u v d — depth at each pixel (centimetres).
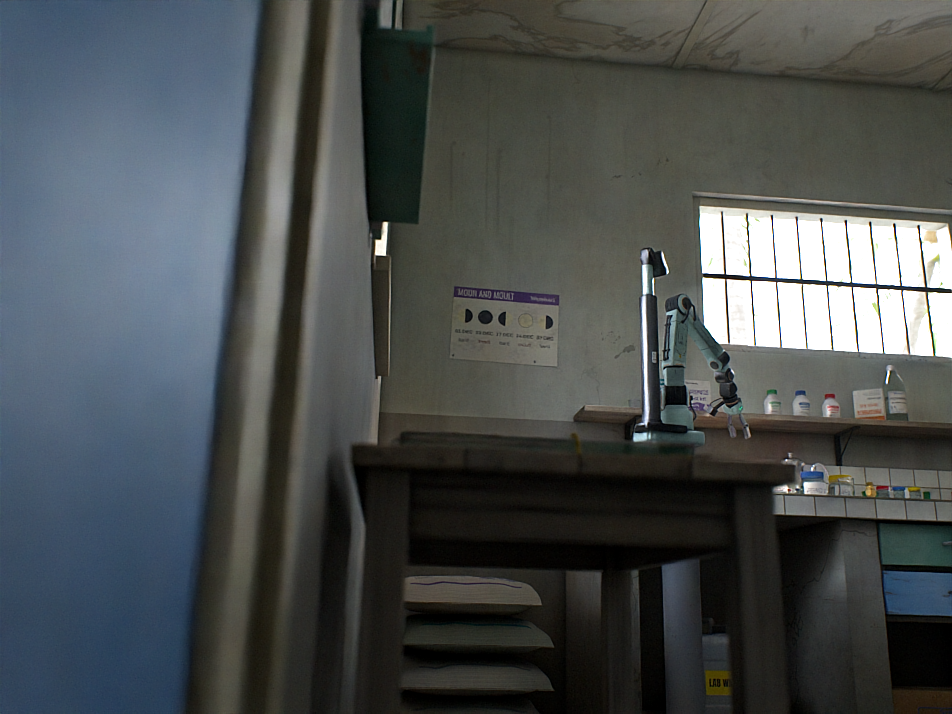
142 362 29.7
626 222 370.2
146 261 29.5
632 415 330.3
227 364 42.8
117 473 27.7
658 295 362.4
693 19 362.1
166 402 33.1
